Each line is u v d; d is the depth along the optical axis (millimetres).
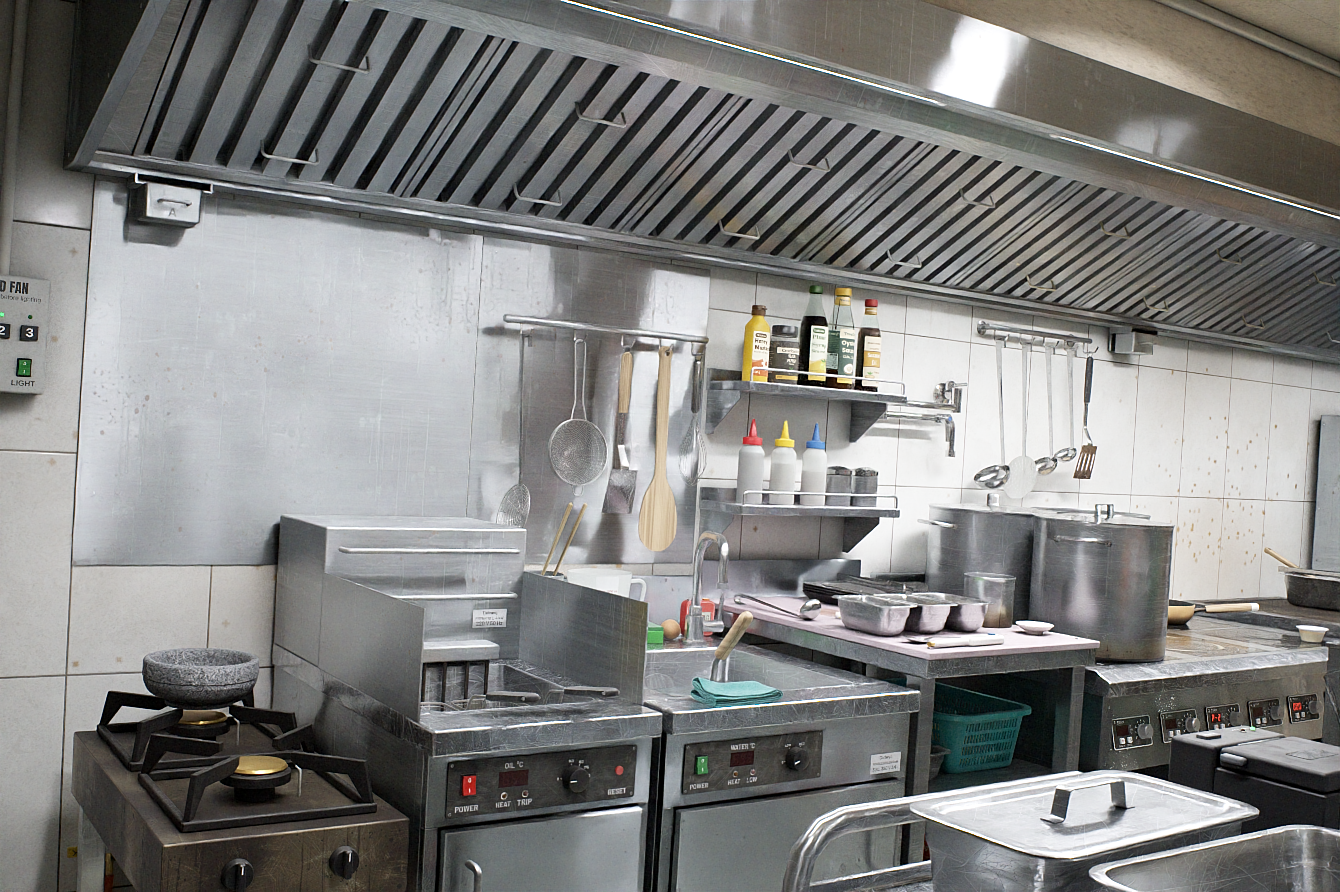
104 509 2336
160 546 2394
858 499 3218
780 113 2540
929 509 3340
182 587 2422
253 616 2500
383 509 2638
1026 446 3718
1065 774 1381
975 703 3061
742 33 1989
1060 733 2738
